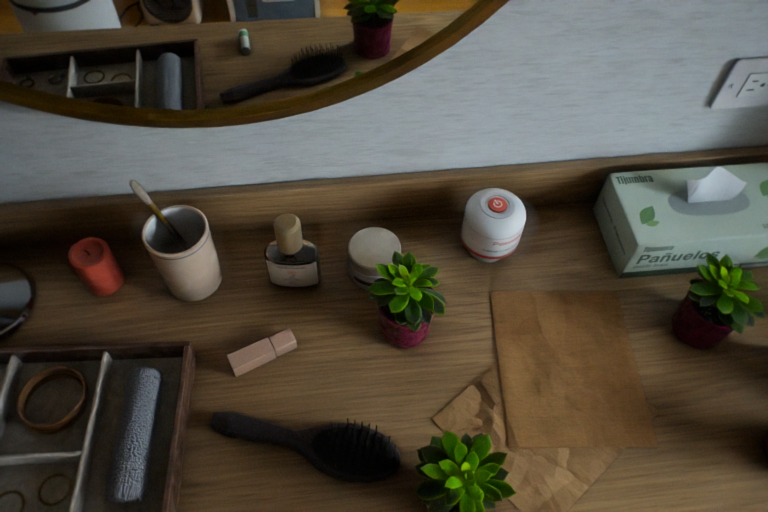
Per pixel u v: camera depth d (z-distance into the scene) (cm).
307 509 62.6
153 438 64.1
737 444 67.6
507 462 65.7
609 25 65.1
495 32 64.0
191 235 75.1
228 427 65.9
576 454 66.4
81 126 67.0
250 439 65.8
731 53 70.3
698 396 70.6
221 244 80.5
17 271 76.1
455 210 84.1
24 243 78.5
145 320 74.0
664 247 74.4
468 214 74.8
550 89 71.2
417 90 68.9
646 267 77.7
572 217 84.7
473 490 55.6
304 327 74.1
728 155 82.3
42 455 62.1
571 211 85.2
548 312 76.0
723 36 68.2
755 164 81.2
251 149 72.9
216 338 73.0
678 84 73.1
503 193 75.7
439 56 65.5
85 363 70.1
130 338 72.6
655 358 73.1
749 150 82.9
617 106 74.7
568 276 79.2
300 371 70.9
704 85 73.7
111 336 72.7
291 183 77.4
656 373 72.1
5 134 66.6
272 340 70.9
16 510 61.2
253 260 79.2
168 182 75.5
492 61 66.9
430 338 73.8
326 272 78.5
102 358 68.1
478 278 78.7
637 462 66.2
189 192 76.1
